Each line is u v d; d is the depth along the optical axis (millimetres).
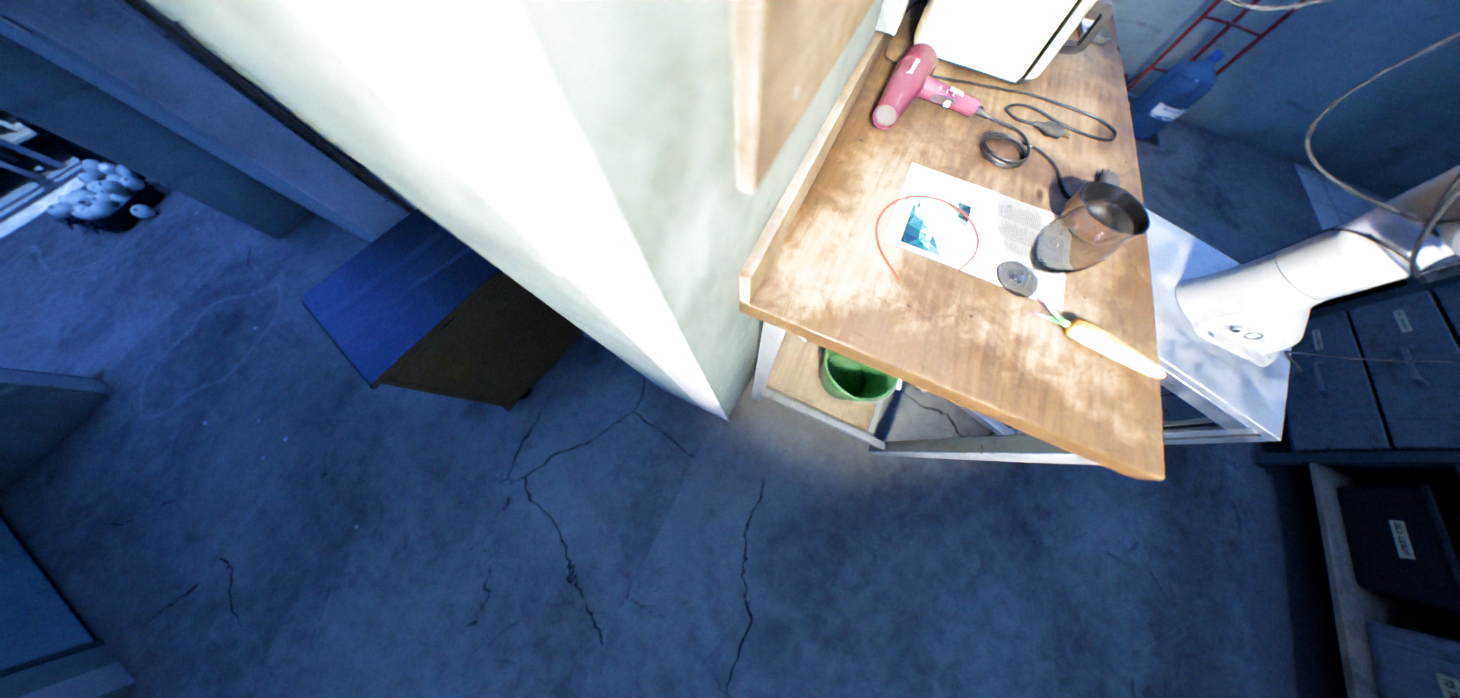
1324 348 1074
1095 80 690
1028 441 516
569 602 994
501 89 94
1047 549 1057
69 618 897
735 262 348
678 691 909
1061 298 455
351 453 1160
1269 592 986
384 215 957
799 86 242
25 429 1068
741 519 1096
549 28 79
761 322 843
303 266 1499
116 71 486
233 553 1014
